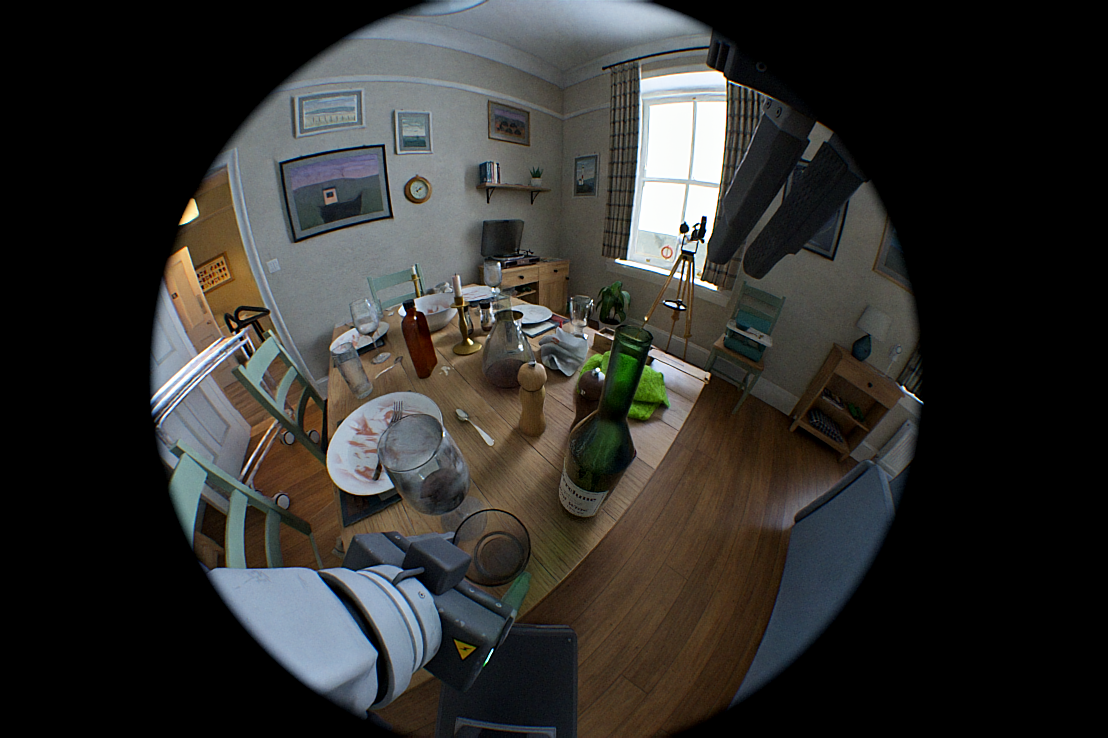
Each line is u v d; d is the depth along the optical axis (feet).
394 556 0.350
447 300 3.006
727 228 0.303
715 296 5.240
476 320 2.970
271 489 2.739
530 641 1.351
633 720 0.754
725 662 1.040
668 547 2.590
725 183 3.469
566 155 6.457
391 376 1.967
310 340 4.353
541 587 0.751
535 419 1.379
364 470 1.128
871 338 2.090
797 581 1.230
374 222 4.262
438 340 2.530
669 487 3.411
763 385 4.902
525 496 1.119
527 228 7.398
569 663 1.160
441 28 1.727
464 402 1.703
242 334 2.126
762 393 4.984
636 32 1.850
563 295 8.330
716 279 4.734
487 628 0.255
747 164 0.196
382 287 4.065
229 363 5.221
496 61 3.226
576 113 5.157
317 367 4.736
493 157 5.235
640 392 1.585
